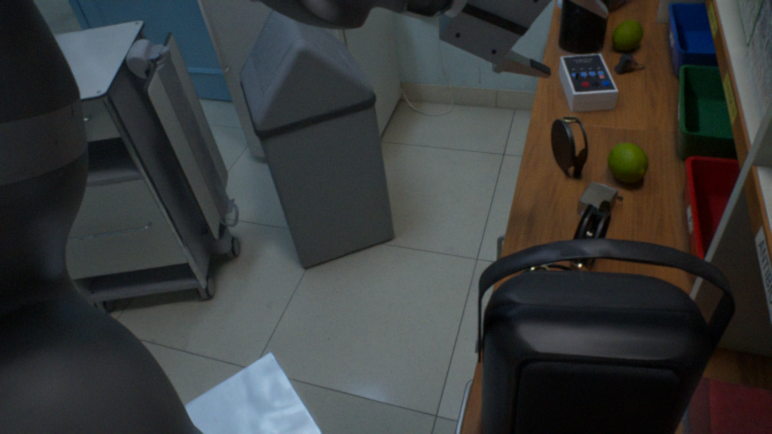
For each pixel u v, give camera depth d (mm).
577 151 977
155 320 1955
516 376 466
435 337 1765
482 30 643
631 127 1007
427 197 2241
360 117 1697
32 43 304
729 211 545
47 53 314
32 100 299
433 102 2723
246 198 2377
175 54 1675
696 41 1187
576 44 1188
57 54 327
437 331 1780
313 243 1964
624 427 473
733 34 662
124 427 368
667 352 428
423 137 2533
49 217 330
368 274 1988
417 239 2082
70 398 353
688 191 817
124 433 368
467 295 1869
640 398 445
